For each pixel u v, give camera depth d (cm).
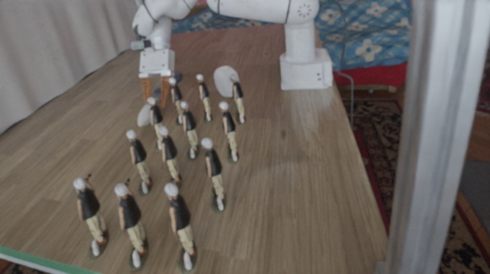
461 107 16.2
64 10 108.8
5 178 60.1
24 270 107.5
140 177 53.9
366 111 169.1
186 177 51.8
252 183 47.8
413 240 20.8
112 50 134.9
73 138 71.6
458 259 85.1
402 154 20.7
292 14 61.7
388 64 155.1
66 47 107.4
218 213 43.1
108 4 135.7
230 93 76.9
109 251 39.9
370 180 121.3
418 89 17.3
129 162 58.8
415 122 18.1
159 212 45.2
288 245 36.5
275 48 109.4
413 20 17.4
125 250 39.7
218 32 147.3
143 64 80.4
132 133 48.9
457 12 15.0
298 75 74.7
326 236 36.6
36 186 56.1
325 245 35.5
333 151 51.5
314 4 61.1
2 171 62.8
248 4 62.5
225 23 264.2
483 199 102.2
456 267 83.1
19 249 42.3
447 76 16.4
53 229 45.2
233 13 64.8
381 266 29.7
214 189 47.2
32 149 69.7
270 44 114.9
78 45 115.2
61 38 105.1
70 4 111.6
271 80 83.8
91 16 122.6
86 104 90.3
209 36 142.9
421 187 18.9
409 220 20.2
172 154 48.4
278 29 133.3
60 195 52.6
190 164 55.0
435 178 19.1
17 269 108.3
